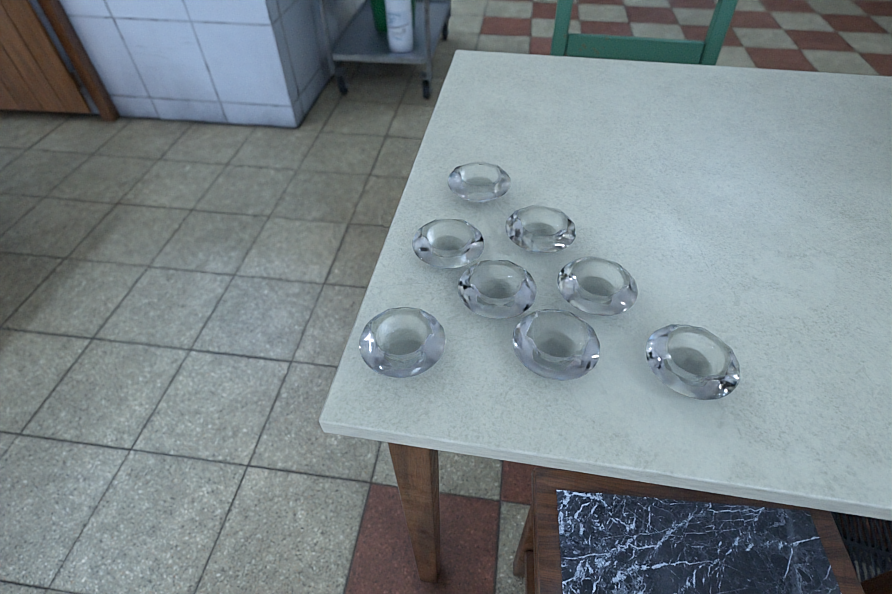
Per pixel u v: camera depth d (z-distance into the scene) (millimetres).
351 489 1135
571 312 510
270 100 2136
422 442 425
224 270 1616
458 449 424
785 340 484
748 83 854
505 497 1121
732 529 649
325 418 431
